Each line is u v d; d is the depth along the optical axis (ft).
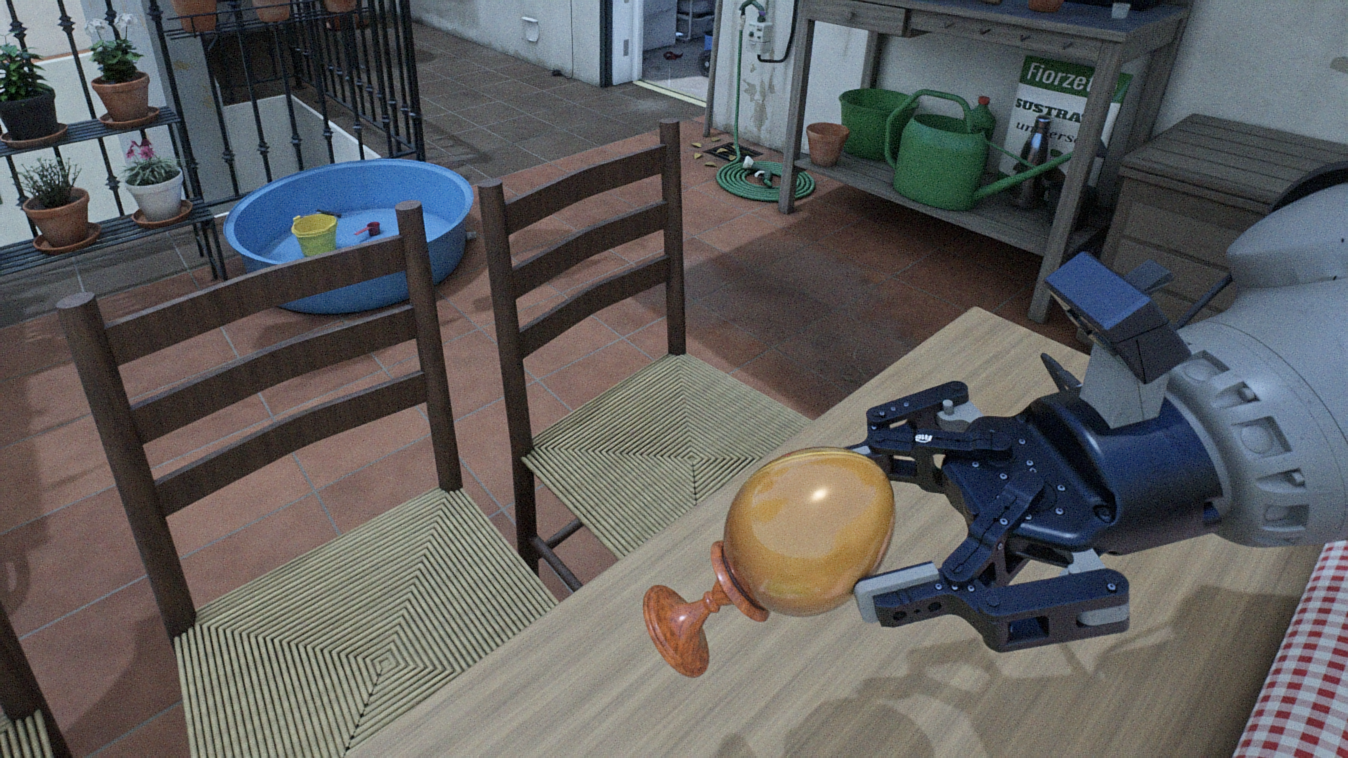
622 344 6.947
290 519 5.176
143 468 2.679
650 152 3.940
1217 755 1.607
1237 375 1.100
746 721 1.681
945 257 8.327
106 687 4.149
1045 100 7.636
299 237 8.122
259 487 5.440
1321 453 1.029
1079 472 1.155
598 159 11.063
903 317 7.285
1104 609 1.006
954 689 1.739
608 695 1.736
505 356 3.527
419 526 3.334
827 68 10.229
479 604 2.988
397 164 9.370
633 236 4.028
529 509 3.881
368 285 7.331
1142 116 7.324
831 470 1.162
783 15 10.580
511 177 10.499
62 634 4.434
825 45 10.160
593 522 3.357
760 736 1.652
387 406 3.268
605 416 3.962
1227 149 6.111
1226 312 1.244
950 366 2.809
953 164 7.598
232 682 2.718
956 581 1.073
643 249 8.578
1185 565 2.028
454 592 3.039
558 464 3.657
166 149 11.728
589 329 7.169
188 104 10.649
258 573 4.792
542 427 5.966
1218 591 1.957
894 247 8.547
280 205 8.871
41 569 4.839
